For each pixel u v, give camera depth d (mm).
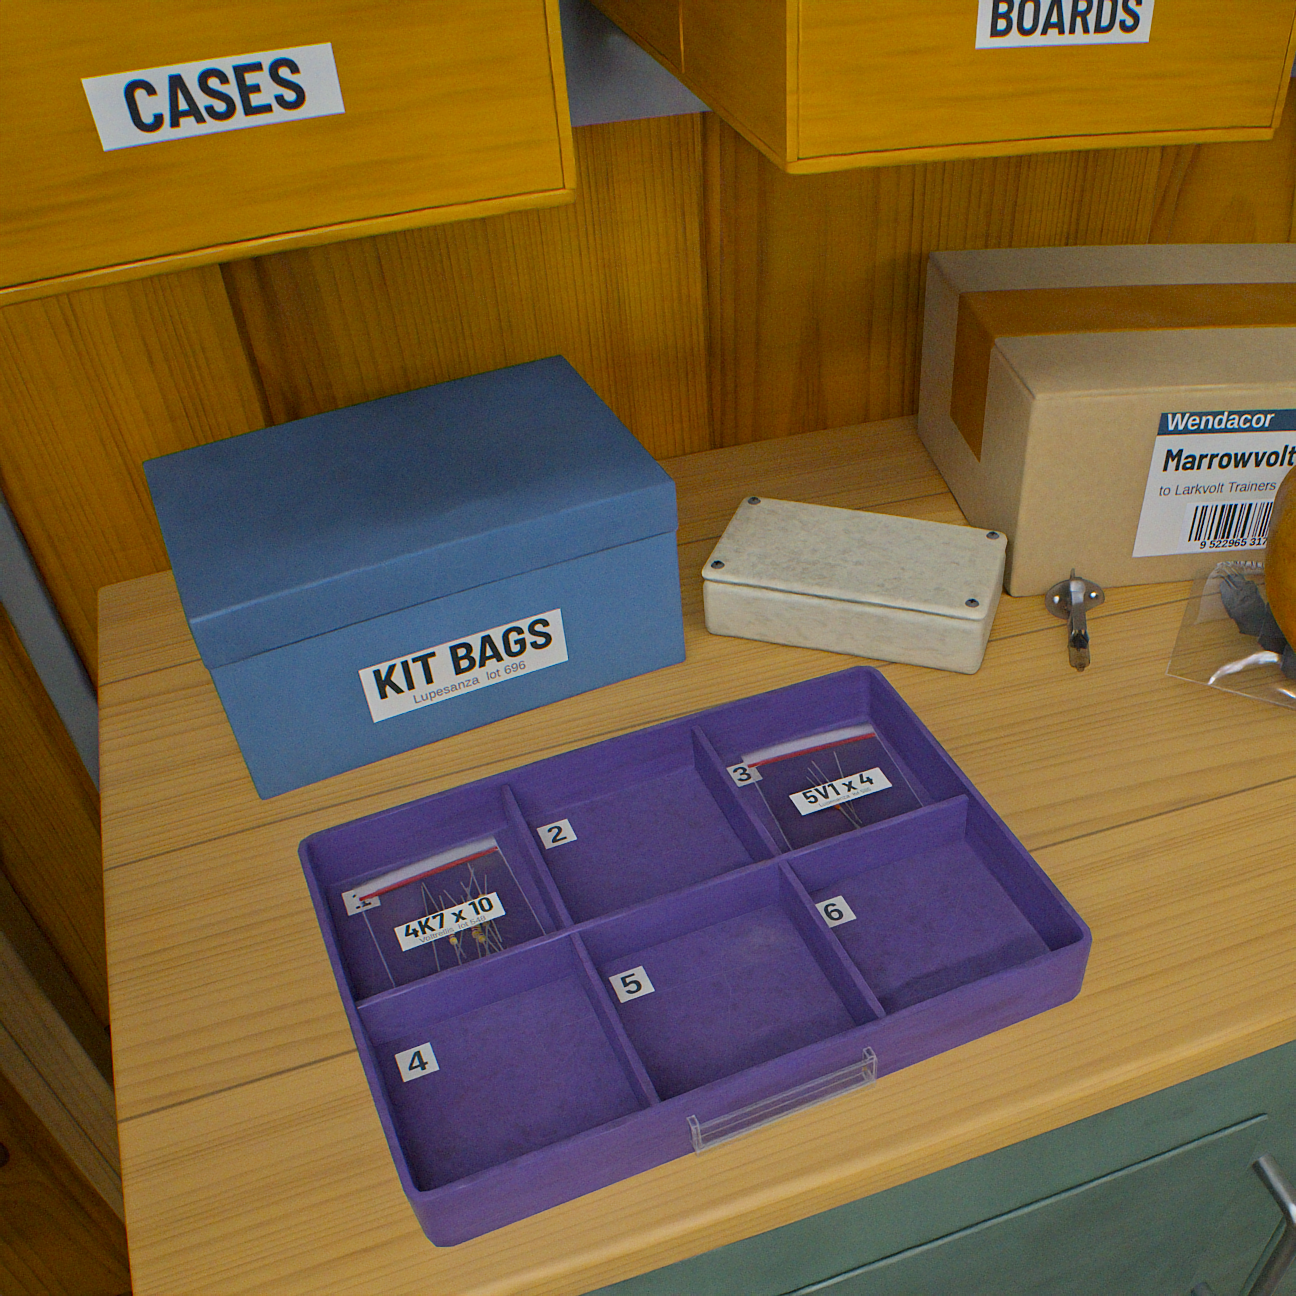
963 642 503
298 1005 403
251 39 236
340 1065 389
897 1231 424
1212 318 533
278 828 451
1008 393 505
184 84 237
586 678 497
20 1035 628
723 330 587
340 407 539
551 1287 355
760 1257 399
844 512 533
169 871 436
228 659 413
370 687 450
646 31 367
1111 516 530
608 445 469
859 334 615
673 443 619
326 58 244
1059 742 495
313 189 263
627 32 385
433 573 431
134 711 490
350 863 427
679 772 469
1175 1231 521
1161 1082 413
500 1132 372
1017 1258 473
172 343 489
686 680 509
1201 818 472
